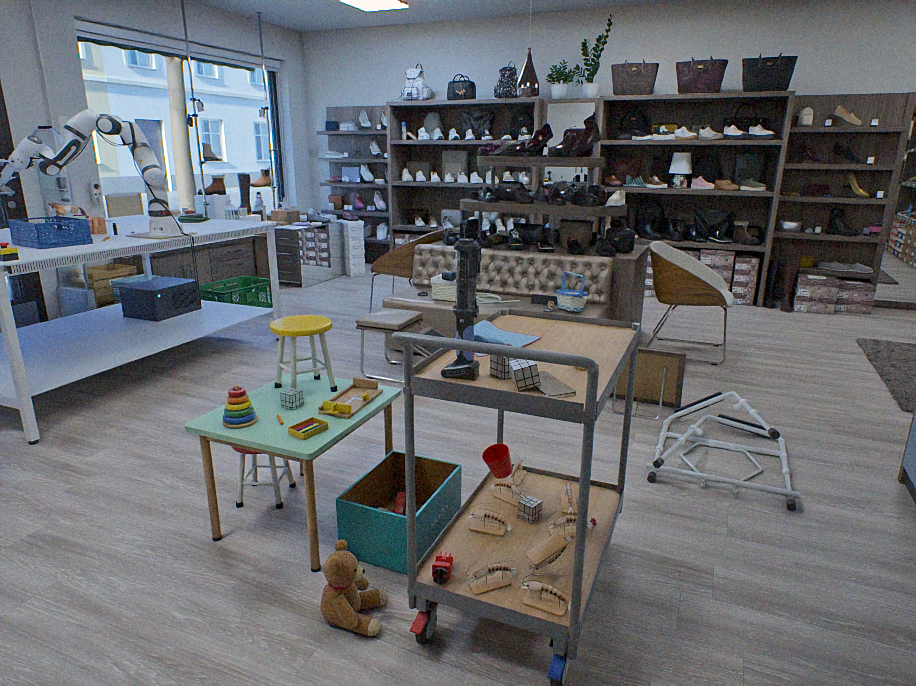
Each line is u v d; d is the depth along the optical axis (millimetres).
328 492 2533
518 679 1640
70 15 4787
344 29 7063
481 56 6541
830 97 5428
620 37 5973
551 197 4308
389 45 6905
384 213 7225
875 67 5268
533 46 6308
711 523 2341
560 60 6243
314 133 7586
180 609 1881
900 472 2643
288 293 6072
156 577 2021
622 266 4095
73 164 4953
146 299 4144
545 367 1633
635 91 5623
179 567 2070
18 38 4466
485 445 2950
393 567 2055
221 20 6156
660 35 5835
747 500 2498
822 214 5692
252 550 2161
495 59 6492
